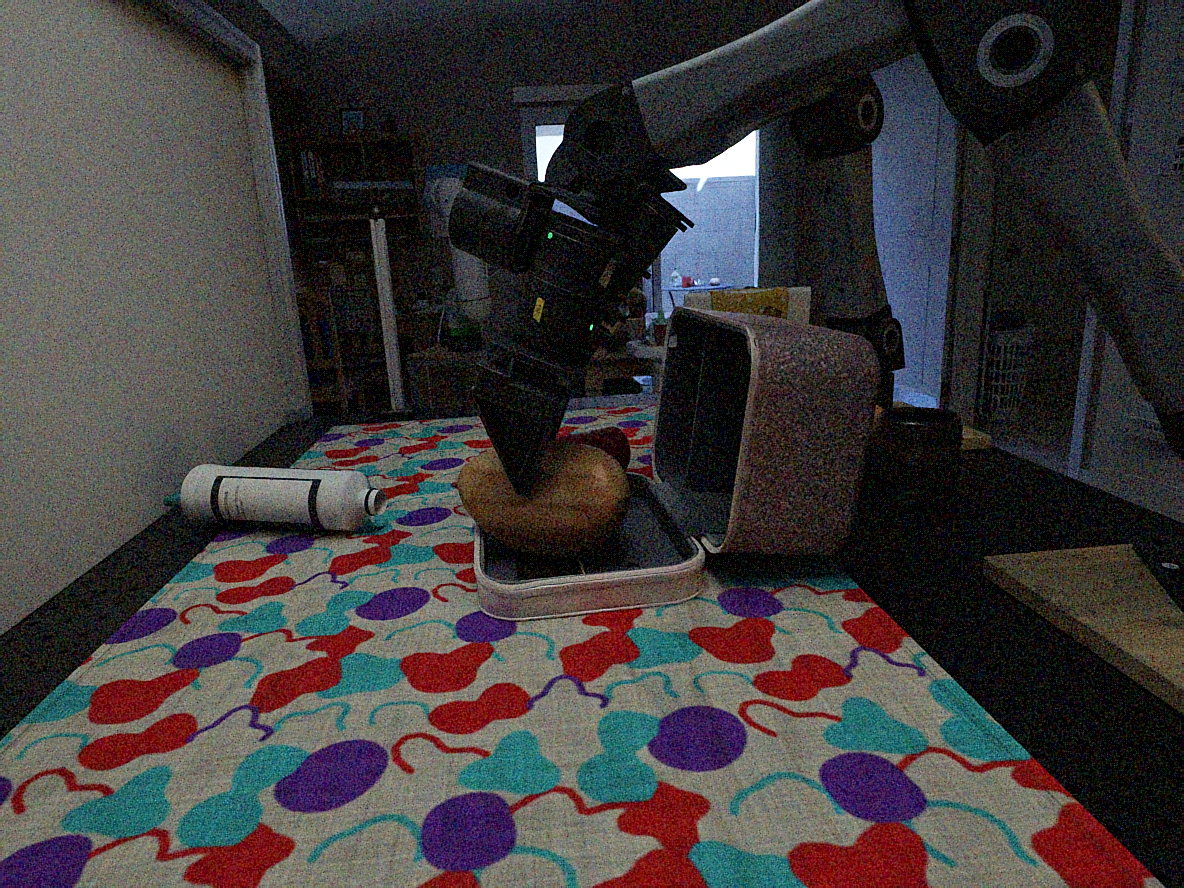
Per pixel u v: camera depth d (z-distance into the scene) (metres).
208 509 0.729
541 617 0.531
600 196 0.585
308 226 4.827
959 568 0.580
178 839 0.345
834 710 0.413
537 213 0.559
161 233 0.844
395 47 4.740
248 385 1.074
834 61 0.452
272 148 1.167
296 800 0.366
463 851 0.329
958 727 0.394
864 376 0.523
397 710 0.434
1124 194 0.415
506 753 0.392
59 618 0.575
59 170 0.662
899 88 4.101
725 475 0.698
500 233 0.560
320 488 0.698
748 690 0.436
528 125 4.940
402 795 0.365
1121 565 0.533
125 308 0.756
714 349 0.667
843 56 0.448
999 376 4.182
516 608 0.529
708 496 0.686
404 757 0.393
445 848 0.331
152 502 0.782
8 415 0.575
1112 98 2.847
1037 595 0.502
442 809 0.355
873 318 0.902
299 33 4.670
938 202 3.907
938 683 0.433
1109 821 0.328
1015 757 0.369
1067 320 5.250
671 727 0.406
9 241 0.590
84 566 0.658
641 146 0.508
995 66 0.413
